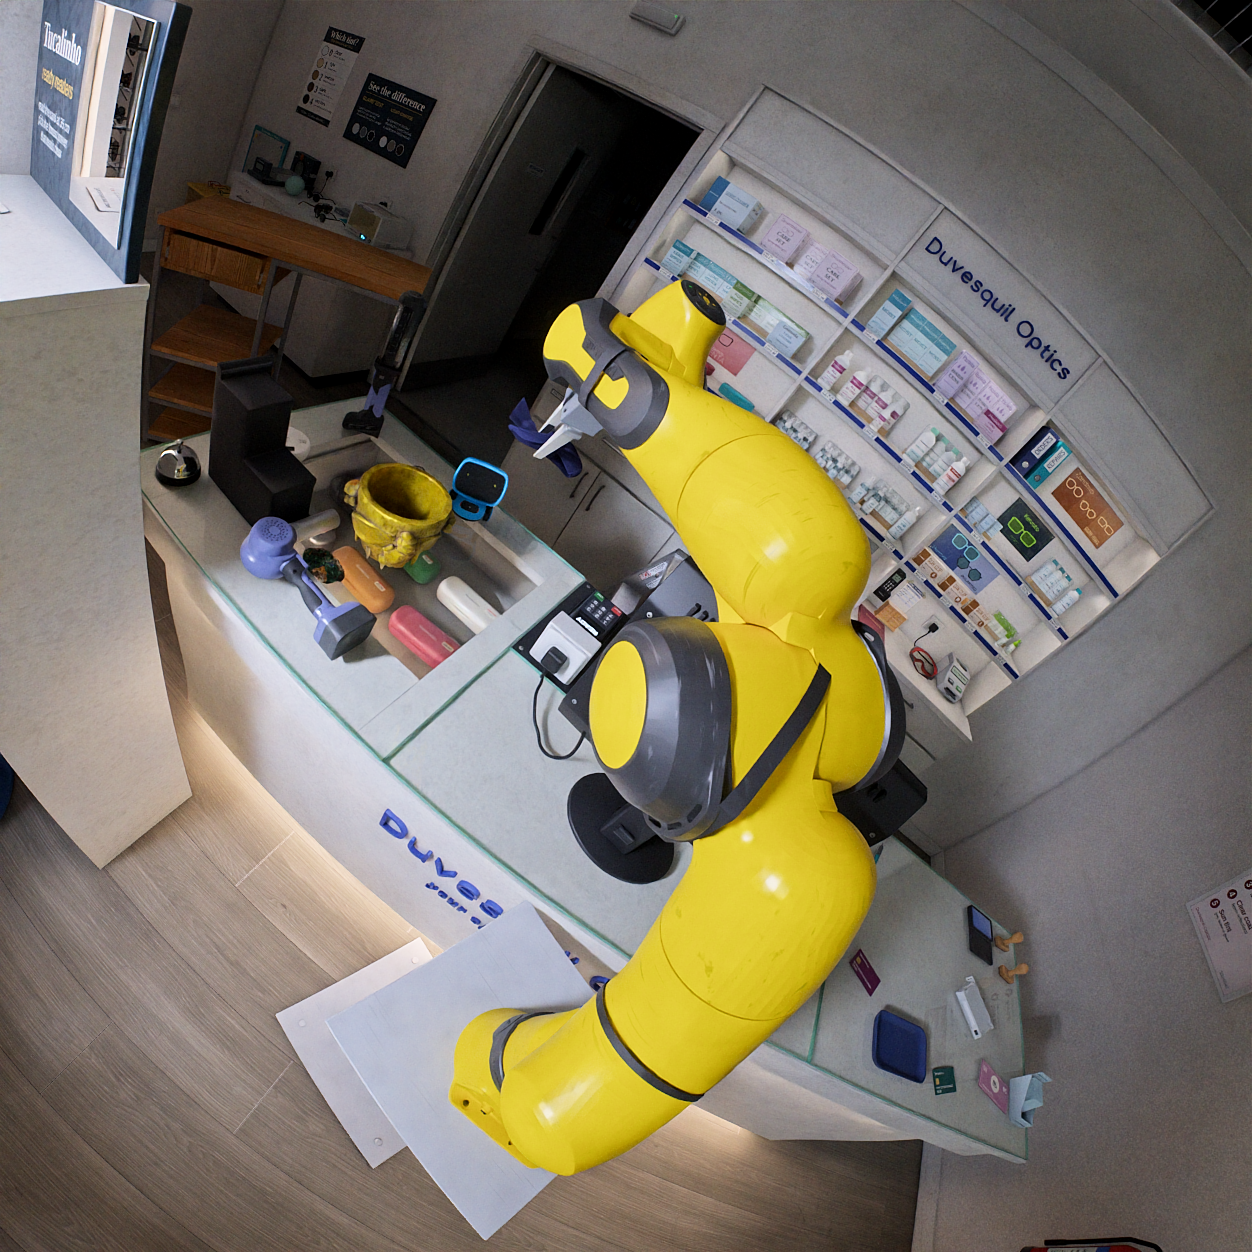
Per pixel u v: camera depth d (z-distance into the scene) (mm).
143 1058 675
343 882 1253
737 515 298
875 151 1374
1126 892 1584
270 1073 823
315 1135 777
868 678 307
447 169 2150
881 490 1980
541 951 681
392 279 1685
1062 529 1689
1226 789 1416
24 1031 542
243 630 679
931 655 2367
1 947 606
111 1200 444
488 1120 472
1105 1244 672
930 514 2042
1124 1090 1012
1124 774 1991
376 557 867
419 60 1883
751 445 322
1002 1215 975
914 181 1377
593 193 3850
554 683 953
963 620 2003
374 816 954
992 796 2556
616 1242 874
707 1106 1170
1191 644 1790
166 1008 779
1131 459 1481
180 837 1053
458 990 582
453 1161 422
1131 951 1382
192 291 2491
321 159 2321
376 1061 466
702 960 249
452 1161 421
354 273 1553
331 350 2464
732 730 252
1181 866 1418
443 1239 729
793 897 228
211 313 1749
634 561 2293
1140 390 1521
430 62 1876
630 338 481
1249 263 1081
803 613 290
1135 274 1341
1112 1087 1055
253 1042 850
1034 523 1925
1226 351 1278
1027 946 1848
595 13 1571
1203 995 1011
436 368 3191
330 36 1907
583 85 2687
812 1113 973
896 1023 792
